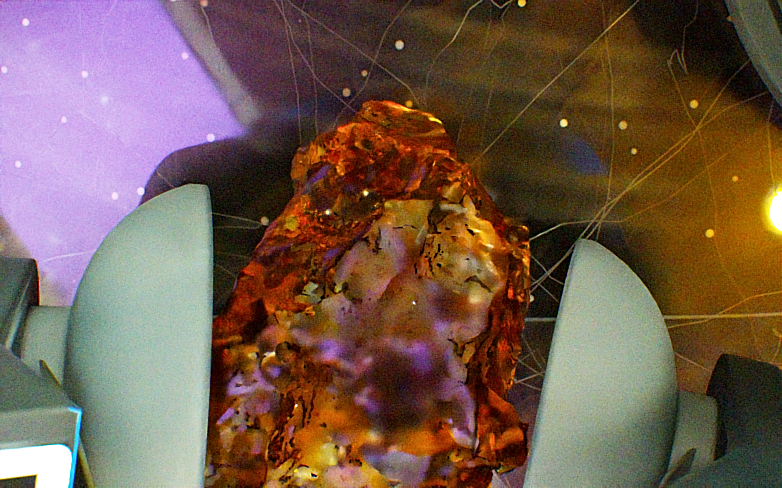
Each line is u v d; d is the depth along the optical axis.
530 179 0.119
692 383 0.124
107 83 0.119
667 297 0.121
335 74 0.117
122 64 0.118
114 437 0.079
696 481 0.064
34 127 0.121
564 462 0.079
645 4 0.113
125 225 0.089
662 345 0.088
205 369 0.078
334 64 0.117
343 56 0.116
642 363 0.084
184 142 0.120
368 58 0.116
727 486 0.064
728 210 0.118
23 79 0.119
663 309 0.122
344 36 0.116
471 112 0.117
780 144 0.116
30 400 0.061
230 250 0.123
